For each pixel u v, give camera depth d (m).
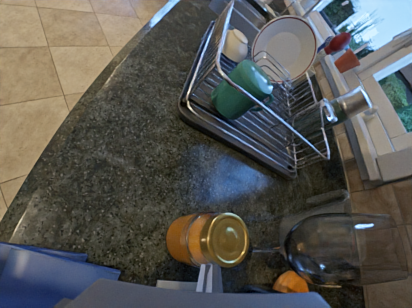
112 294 0.055
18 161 0.778
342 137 0.525
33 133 0.858
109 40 1.364
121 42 1.430
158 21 0.400
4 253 0.132
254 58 0.492
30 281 0.130
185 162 0.305
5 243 0.136
